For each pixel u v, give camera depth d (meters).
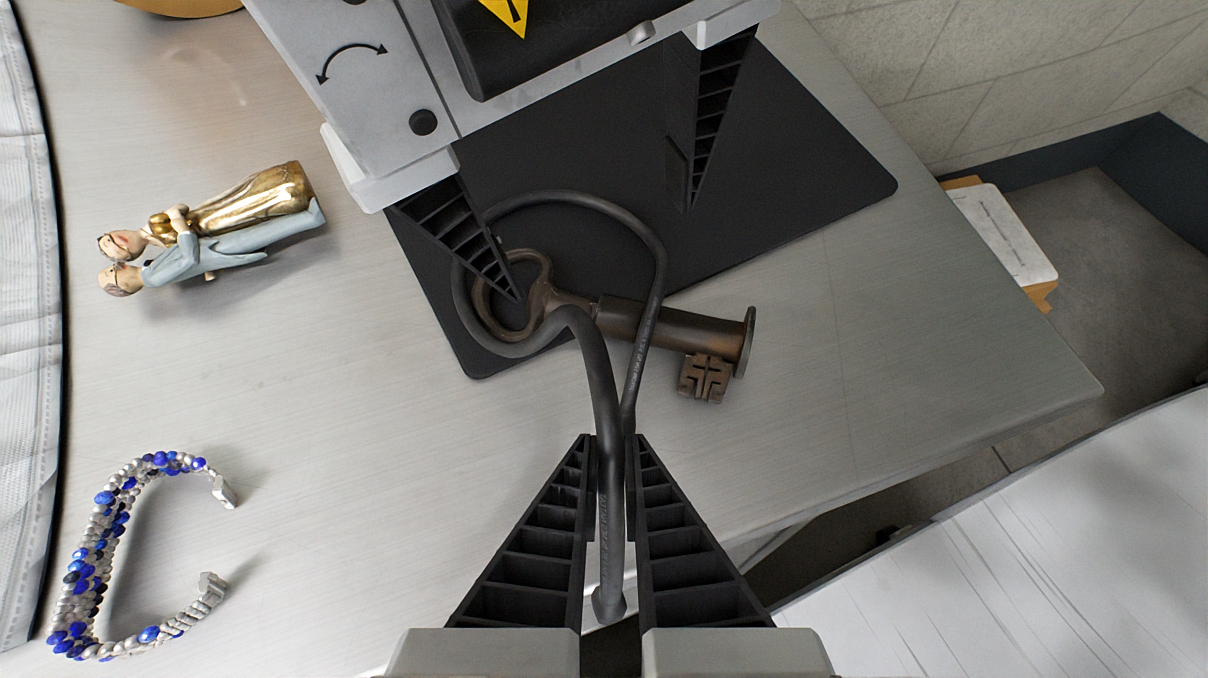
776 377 0.334
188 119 0.401
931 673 0.273
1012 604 0.289
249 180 0.343
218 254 0.329
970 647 0.279
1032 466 0.754
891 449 0.318
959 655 0.277
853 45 0.968
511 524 0.291
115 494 0.270
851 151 0.413
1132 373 1.358
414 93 0.135
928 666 0.274
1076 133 1.466
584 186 0.387
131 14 0.441
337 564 0.279
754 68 0.447
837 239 0.382
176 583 0.272
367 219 0.371
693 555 0.123
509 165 0.392
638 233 0.360
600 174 0.392
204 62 0.426
